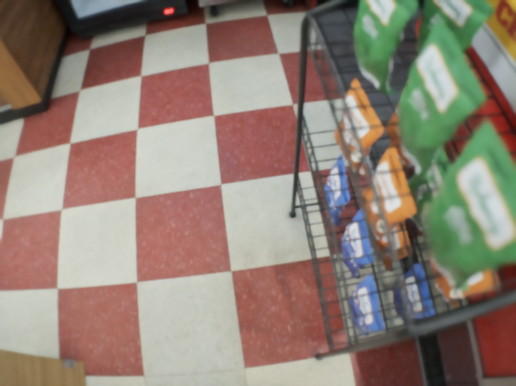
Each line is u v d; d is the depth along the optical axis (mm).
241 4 1749
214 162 1308
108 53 1645
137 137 1384
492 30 449
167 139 1368
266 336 1026
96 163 1342
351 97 632
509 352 552
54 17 1506
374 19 422
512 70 430
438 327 294
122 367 994
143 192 1270
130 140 1380
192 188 1265
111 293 1107
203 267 1135
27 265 1160
